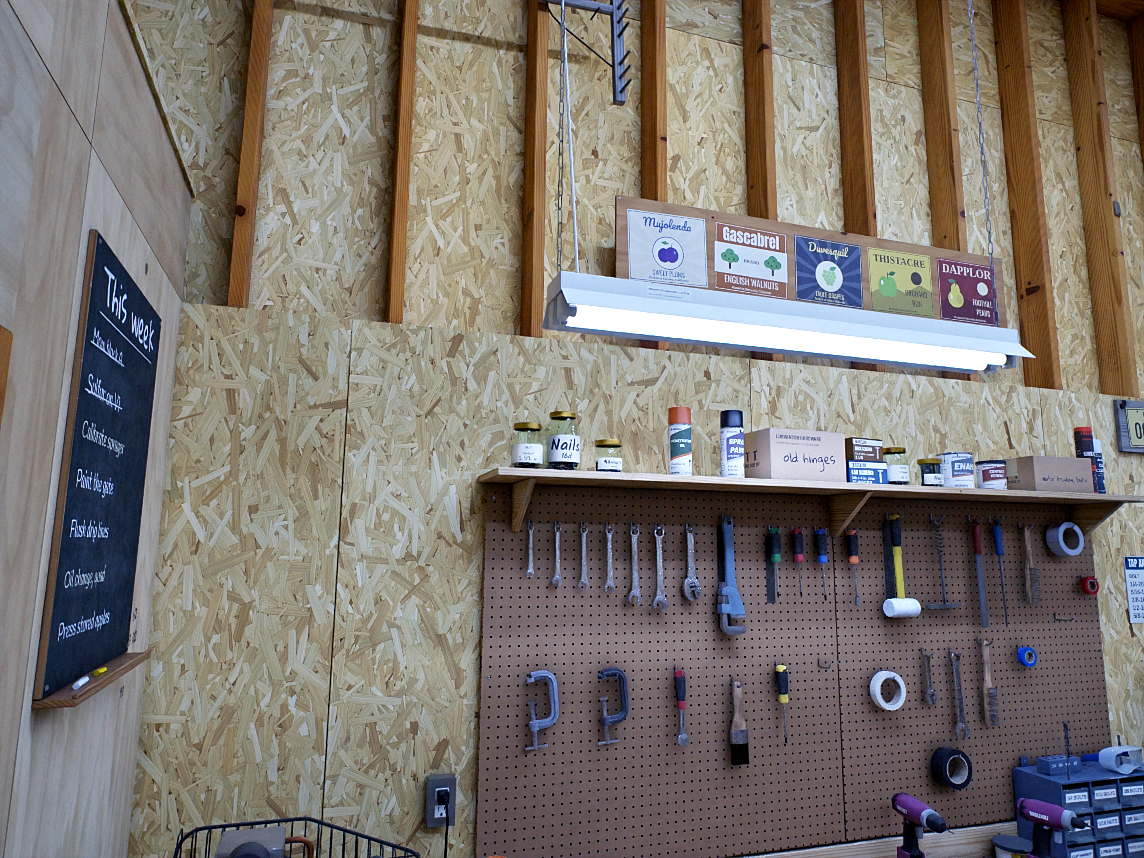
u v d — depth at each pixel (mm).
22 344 946
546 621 2043
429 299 2246
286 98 2200
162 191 1622
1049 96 3242
